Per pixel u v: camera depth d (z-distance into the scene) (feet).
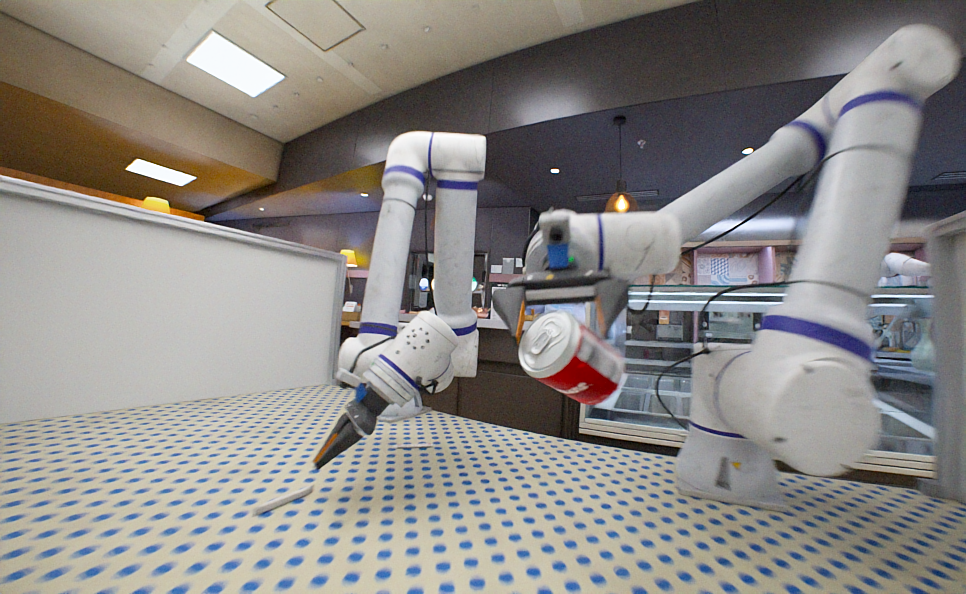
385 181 2.657
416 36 7.318
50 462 1.491
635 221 1.597
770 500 1.689
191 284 2.921
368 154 9.737
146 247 2.589
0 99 6.513
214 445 2.040
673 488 1.962
